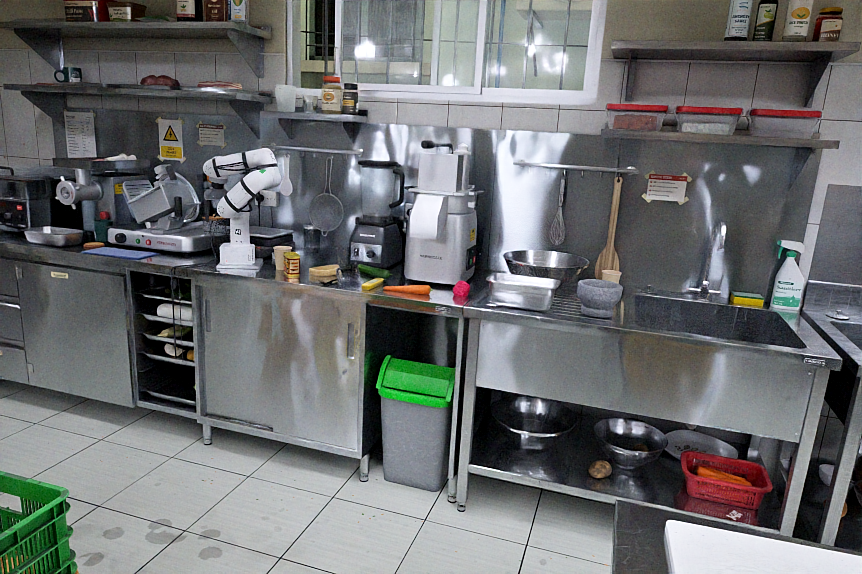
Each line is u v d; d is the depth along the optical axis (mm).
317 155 2970
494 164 2766
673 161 2534
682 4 2411
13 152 3645
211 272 2540
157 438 2885
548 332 2173
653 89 2507
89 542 2154
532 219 2767
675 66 2464
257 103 3046
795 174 2353
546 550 2250
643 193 2597
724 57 2337
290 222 3156
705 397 2053
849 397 2028
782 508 2078
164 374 3051
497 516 2434
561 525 2400
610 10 2494
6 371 3103
